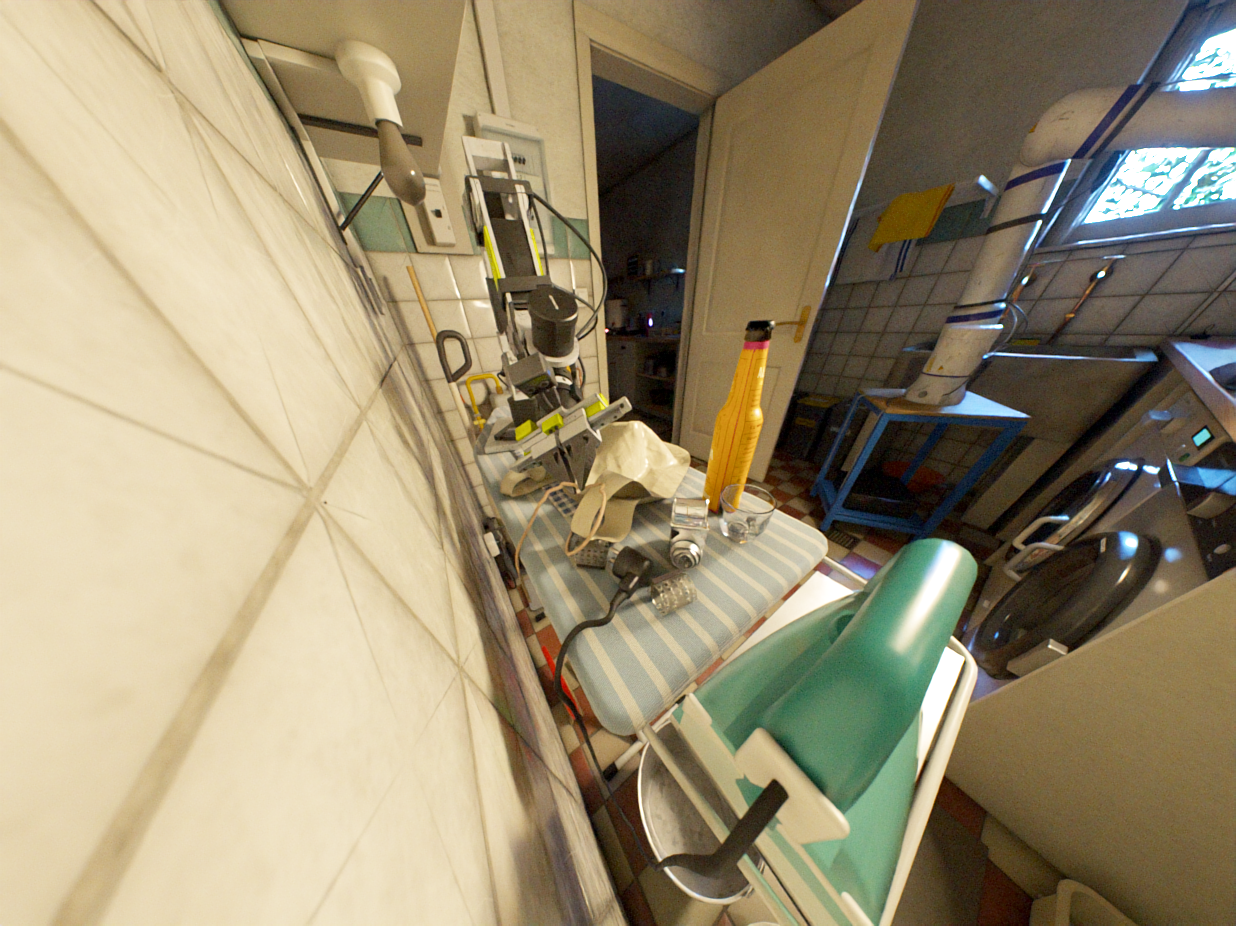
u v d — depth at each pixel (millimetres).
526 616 1232
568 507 413
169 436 60
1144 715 450
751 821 99
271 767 54
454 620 229
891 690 96
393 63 351
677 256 3015
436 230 1019
